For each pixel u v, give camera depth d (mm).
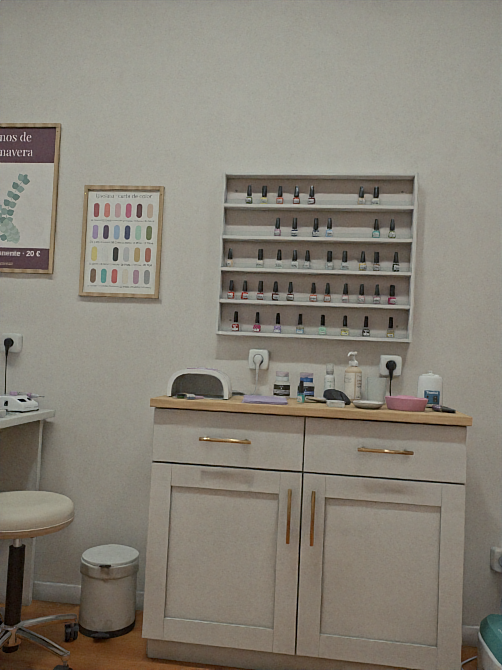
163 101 2430
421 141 2290
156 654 1994
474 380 2229
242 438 1937
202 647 1975
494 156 2253
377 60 2324
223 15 2412
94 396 2417
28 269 2458
